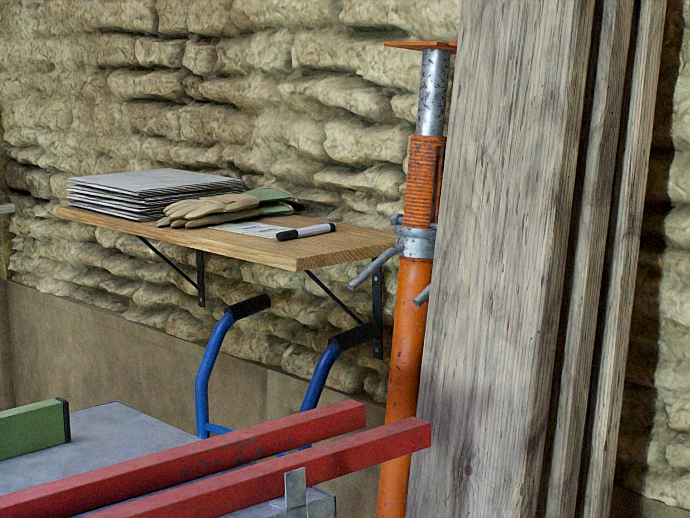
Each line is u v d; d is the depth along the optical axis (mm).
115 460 1336
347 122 2205
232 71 2457
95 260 3039
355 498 2305
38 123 3150
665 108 1661
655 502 1754
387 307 2170
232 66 2437
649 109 1559
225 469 1300
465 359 1570
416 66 2041
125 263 2928
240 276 2554
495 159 1540
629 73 1554
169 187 2297
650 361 1766
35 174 3190
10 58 3215
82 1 2852
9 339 3429
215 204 2202
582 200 1522
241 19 2396
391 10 2040
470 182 1572
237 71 2449
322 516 1215
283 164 2361
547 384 1503
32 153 3213
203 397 2239
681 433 1749
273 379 2455
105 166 2917
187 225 2177
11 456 1348
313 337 2386
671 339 1725
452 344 1589
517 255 1507
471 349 1563
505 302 1520
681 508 1723
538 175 1485
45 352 3273
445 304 1600
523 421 1493
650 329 1756
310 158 2326
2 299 3399
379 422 2216
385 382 2232
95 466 1319
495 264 1535
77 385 3146
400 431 1323
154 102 2727
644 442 1767
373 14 2091
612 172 1527
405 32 2090
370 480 2260
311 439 1372
